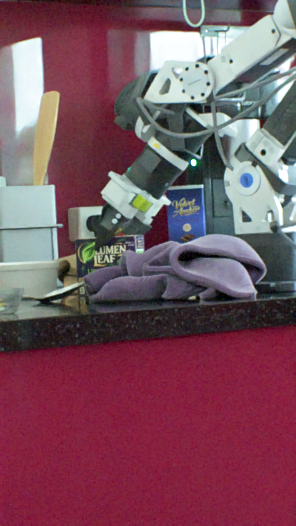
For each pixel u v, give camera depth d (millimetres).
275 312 1618
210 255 1719
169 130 1904
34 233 2325
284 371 1640
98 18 3391
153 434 1550
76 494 1501
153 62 3464
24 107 3286
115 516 1524
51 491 1487
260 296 1670
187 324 1558
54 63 3328
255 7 3570
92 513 1510
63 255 3326
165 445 1558
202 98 1860
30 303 1791
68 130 3342
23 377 1474
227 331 1603
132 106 1933
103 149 3388
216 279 1649
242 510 1606
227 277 1660
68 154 3340
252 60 1828
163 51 3479
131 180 1915
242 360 1612
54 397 1492
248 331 1617
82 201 3355
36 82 3304
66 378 1499
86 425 1510
